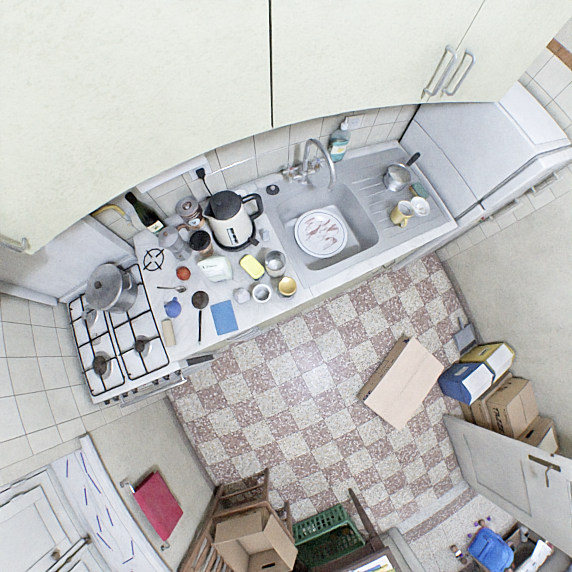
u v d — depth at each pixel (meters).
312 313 1.801
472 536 1.332
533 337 1.172
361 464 1.555
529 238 1.013
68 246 0.688
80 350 0.907
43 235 0.322
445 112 0.753
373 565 0.757
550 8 0.170
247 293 0.867
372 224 0.986
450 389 1.535
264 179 1.015
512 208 1.008
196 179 0.840
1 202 0.210
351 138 0.984
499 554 0.989
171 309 0.843
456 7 0.199
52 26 0.095
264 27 0.204
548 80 0.504
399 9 0.206
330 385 1.691
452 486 1.488
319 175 1.025
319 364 1.723
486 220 1.284
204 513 1.147
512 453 0.889
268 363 1.714
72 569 0.395
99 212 0.673
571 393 0.898
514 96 0.563
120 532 0.595
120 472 0.792
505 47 0.284
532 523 0.709
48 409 0.612
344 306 1.820
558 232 0.813
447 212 1.023
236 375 1.686
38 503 0.465
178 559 0.702
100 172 0.298
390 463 1.556
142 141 0.295
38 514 0.438
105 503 0.625
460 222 0.998
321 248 1.111
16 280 0.626
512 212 1.063
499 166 0.660
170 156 0.354
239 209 0.742
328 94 0.362
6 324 0.561
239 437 1.584
